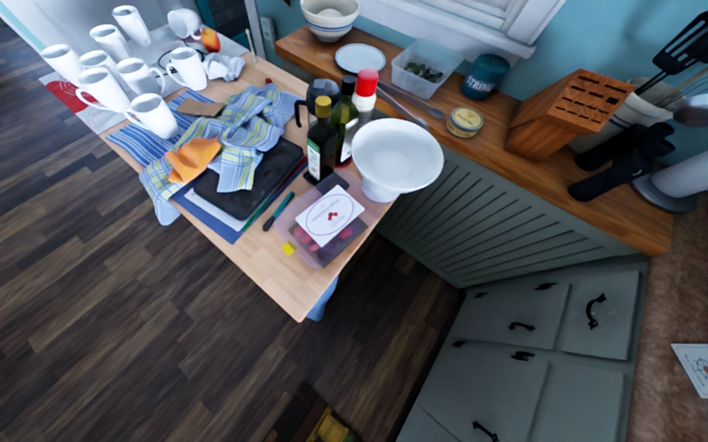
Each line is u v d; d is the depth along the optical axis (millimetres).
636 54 575
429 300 1356
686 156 641
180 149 619
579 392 544
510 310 923
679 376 449
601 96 499
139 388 1120
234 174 607
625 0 532
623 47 580
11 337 1197
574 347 620
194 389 1126
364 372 1183
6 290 1298
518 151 662
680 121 482
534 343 733
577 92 507
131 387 1121
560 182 632
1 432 1031
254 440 1050
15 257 1383
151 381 1134
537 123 584
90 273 1357
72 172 1673
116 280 1344
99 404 1087
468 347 998
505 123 732
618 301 600
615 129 596
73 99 751
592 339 594
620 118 578
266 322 1272
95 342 1200
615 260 693
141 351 1190
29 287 1310
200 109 735
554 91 555
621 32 566
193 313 1279
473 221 918
